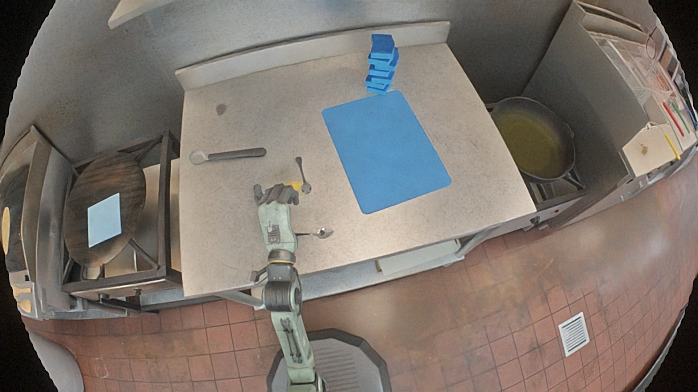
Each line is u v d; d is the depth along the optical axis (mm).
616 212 1818
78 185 969
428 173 915
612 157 1054
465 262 1703
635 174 932
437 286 1649
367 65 1109
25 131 801
